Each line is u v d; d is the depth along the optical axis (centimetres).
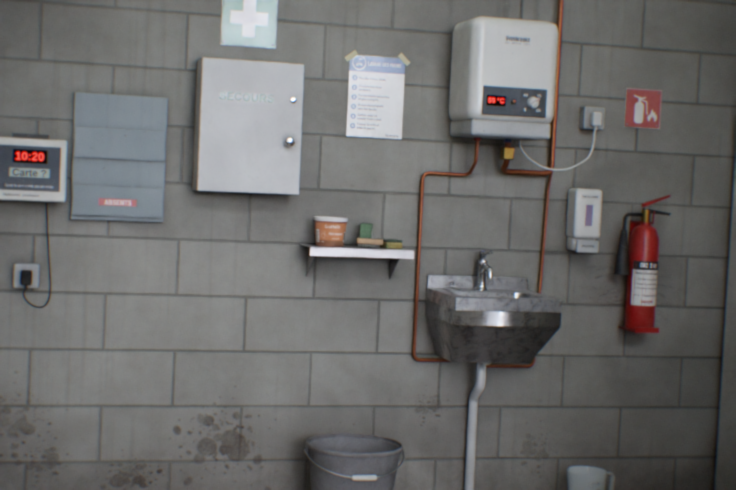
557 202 496.3
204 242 464.1
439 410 490.1
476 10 483.4
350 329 479.4
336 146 473.6
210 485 470.3
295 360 475.1
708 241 513.1
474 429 489.0
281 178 454.2
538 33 458.2
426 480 490.6
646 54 501.4
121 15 451.8
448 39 481.4
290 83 452.8
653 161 505.0
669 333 511.5
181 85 458.4
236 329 469.0
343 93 473.0
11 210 447.0
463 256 488.4
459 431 492.6
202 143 446.6
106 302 456.9
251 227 467.9
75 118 448.1
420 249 481.9
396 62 476.9
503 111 456.6
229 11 460.7
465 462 494.0
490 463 496.5
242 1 461.6
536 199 494.1
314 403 477.9
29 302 444.5
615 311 505.2
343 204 475.7
